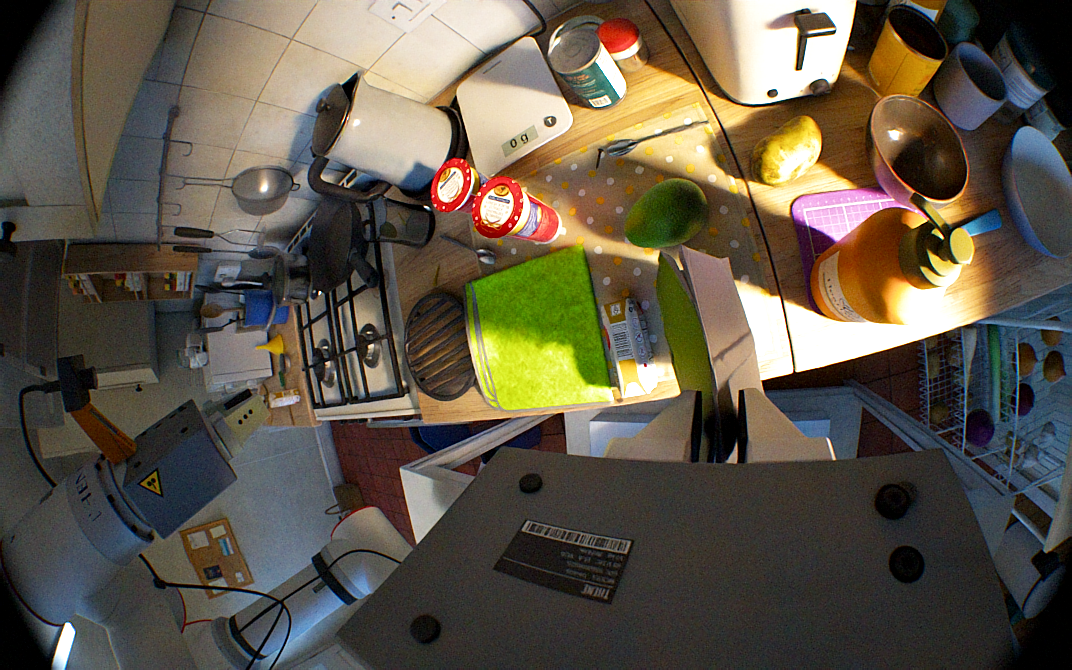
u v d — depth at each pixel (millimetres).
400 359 673
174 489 120
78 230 120
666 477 73
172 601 131
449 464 751
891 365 776
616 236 404
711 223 343
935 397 608
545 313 455
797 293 299
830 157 258
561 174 436
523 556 63
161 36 150
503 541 68
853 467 52
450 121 496
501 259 496
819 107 252
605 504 71
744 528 53
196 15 172
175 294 778
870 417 822
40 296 190
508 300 484
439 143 481
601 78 327
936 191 167
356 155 412
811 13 132
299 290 792
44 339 208
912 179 191
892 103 166
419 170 492
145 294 643
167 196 460
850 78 219
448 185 396
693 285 105
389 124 407
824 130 255
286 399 921
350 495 2473
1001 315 365
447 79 521
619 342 364
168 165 387
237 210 659
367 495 2519
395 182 507
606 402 417
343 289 790
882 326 245
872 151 188
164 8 109
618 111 386
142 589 101
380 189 549
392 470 2248
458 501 84
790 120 257
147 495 102
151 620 89
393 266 669
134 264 511
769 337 319
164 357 978
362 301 741
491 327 502
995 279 143
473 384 535
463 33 419
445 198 400
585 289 422
